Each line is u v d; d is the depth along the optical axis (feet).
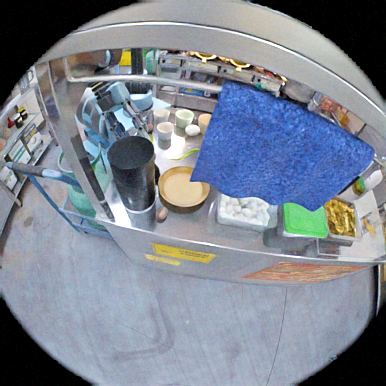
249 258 2.028
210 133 0.679
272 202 0.971
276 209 1.996
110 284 3.757
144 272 4.041
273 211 1.978
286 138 0.624
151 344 3.201
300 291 4.225
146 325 3.427
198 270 3.082
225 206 1.770
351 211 2.004
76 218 4.364
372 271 4.725
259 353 3.289
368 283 4.456
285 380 2.757
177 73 5.720
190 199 1.885
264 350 3.335
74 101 0.763
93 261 3.937
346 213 1.997
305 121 0.555
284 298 4.101
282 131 0.600
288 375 2.852
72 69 0.608
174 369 2.919
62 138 0.795
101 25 0.297
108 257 4.059
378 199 5.266
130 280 3.893
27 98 4.088
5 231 3.624
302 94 5.468
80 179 1.134
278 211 1.988
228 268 2.625
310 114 0.545
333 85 0.372
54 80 0.498
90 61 0.707
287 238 1.841
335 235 1.791
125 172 1.217
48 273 3.501
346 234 1.894
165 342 3.278
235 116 0.599
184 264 2.798
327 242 1.862
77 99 0.781
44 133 5.678
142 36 0.353
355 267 2.176
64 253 3.862
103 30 0.316
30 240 3.764
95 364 2.594
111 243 4.236
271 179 0.869
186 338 3.394
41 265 3.543
